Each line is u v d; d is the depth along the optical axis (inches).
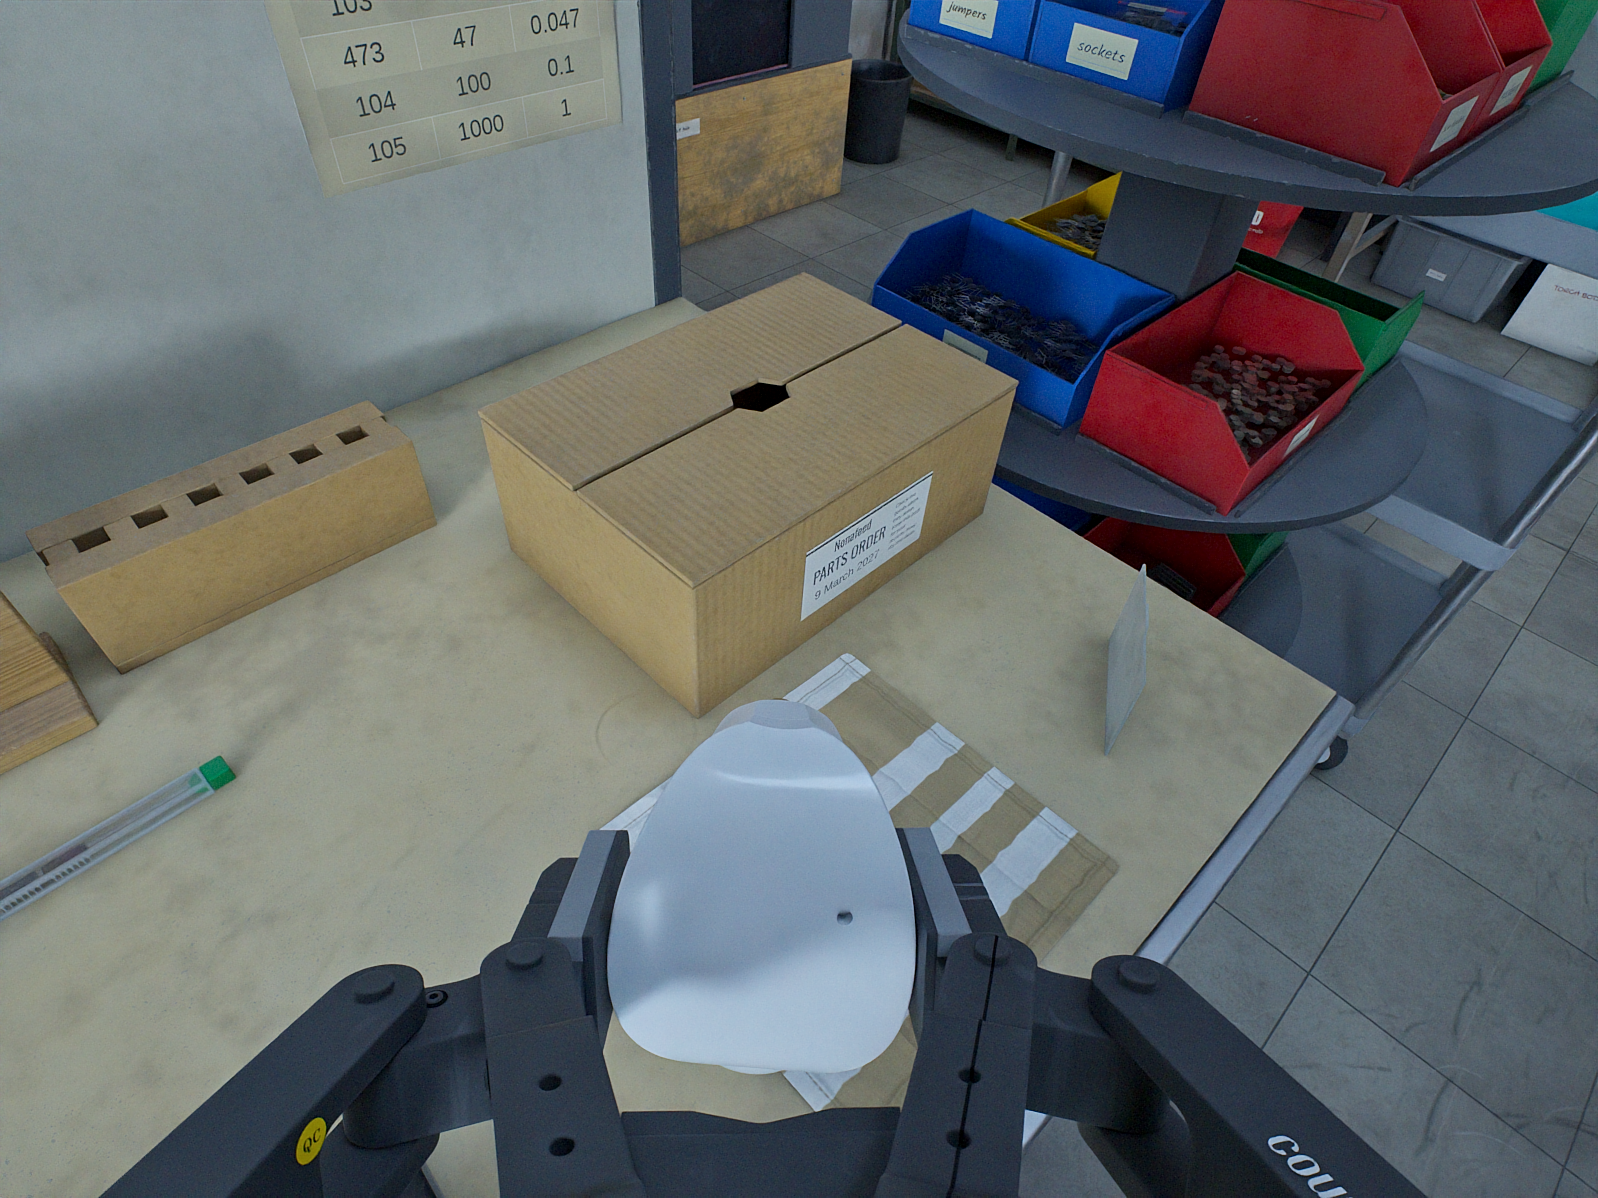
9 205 18.67
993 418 22.45
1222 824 18.78
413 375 27.52
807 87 105.44
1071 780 19.37
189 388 23.16
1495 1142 43.31
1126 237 32.15
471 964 15.96
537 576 22.80
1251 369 32.42
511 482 20.99
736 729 5.57
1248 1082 3.97
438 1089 4.53
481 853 17.47
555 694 20.25
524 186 26.65
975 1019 4.14
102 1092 14.20
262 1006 15.25
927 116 142.43
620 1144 3.37
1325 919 51.05
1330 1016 47.22
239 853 17.17
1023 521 25.29
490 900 16.81
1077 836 18.38
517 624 21.64
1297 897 51.92
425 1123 4.54
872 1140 3.70
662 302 32.85
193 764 18.47
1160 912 17.34
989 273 36.73
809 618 21.17
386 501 22.38
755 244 107.21
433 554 23.15
